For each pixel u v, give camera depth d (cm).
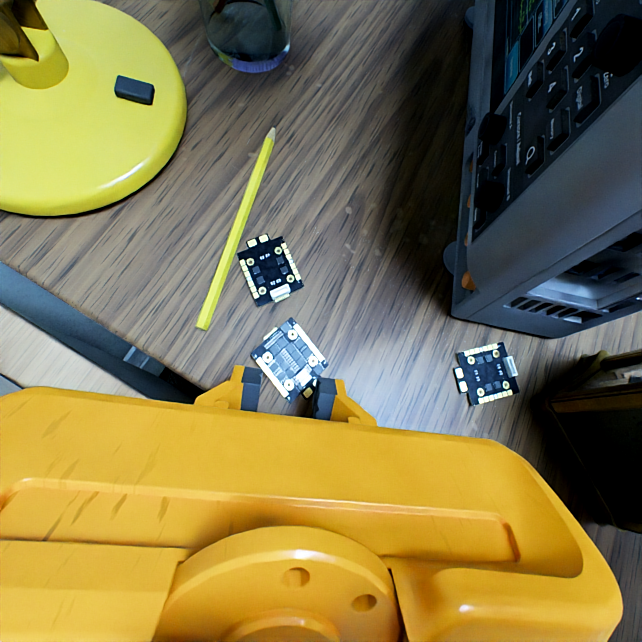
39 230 21.5
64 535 8.2
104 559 7.7
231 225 23.7
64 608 6.8
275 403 21.0
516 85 18.1
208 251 22.9
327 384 18.0
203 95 26.2
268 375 20.9
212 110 26.0
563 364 24.9
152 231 22.7
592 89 11.8
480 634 7.7
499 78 20.4
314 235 24.5
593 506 21.4
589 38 12.5
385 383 22.4
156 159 22.7
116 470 9.8
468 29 32.9
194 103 25.9
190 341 21.2
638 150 10.5
